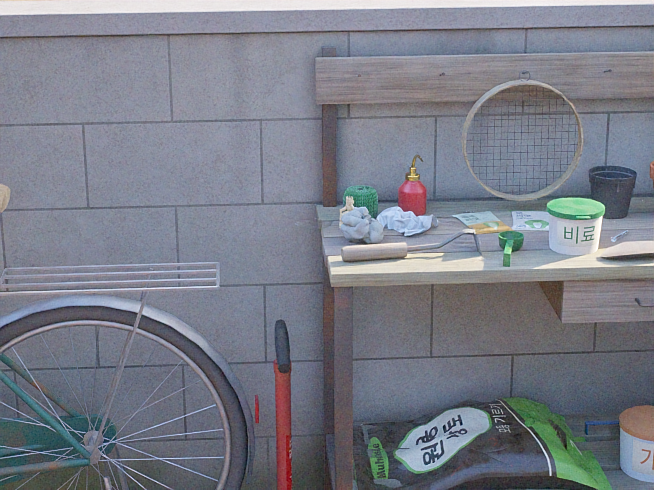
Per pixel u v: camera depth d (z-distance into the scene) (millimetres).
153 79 3031
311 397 3306
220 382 2909
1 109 3032
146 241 3152
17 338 2857
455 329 3271
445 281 2731
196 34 3004
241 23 2990
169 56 3016
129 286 3185
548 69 3024
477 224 2976
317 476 3376
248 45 3019
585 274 2745
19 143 3059
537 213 3047
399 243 2788
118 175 3097
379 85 3012
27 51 2993
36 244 3138
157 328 2860
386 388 3310
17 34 2968
